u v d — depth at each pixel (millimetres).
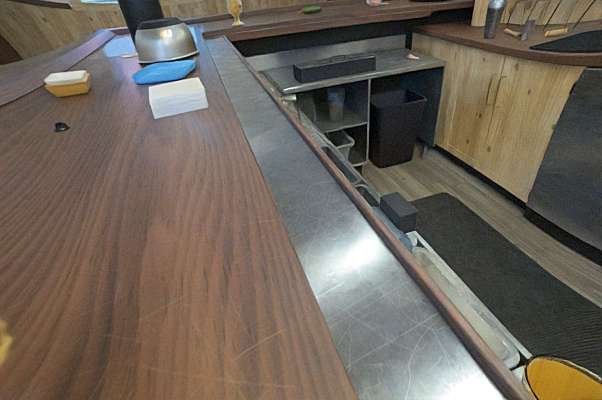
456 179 2304
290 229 424
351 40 2390
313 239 405
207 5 4986
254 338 271
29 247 392
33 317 309
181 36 1238
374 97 2407
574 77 1476
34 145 658
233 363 255
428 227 1910
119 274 343
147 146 609
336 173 509
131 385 246
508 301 1455
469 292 648
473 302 628
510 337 563
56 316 305
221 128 653
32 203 474
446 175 2356
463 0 2360
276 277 324
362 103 2177
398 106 2201
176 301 309
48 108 867
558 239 1726
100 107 843
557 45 1584
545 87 1598
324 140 1279
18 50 4622
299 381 239
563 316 1386
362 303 324
